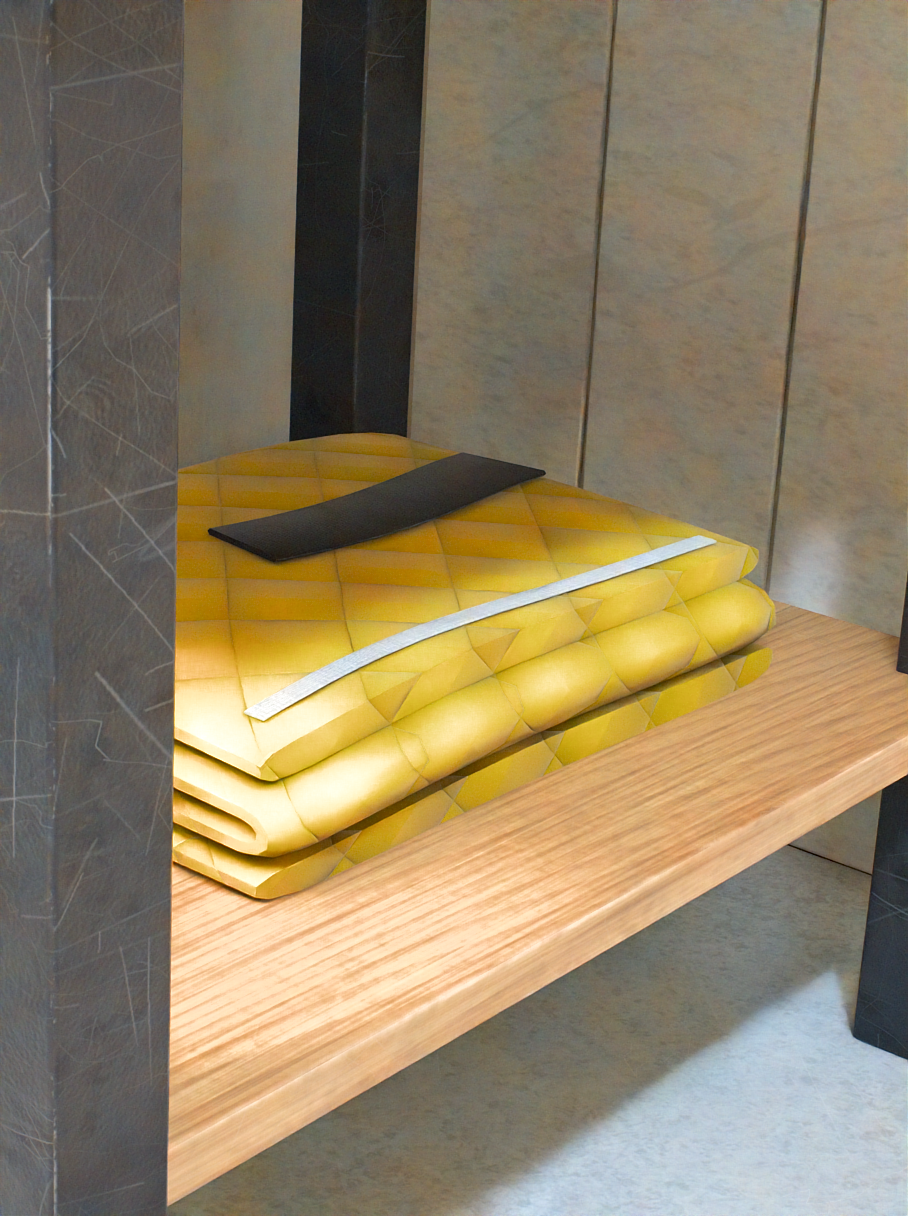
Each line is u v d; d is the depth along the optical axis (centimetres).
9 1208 55.0
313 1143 84.5
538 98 107.9
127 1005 54.2
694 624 82.9
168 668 52.5
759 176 101.8
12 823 51.8
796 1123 87.2
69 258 47.4
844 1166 84.8
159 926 54.4
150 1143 56.0
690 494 107.7
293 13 106.4
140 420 50.0
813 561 104.5
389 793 70.6
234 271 107.6
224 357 108.4
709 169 103.2
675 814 75.7
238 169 106.2
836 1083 89.9
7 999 53.3
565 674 77.4
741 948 99.3
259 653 73.0
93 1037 53.6
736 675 85.4
